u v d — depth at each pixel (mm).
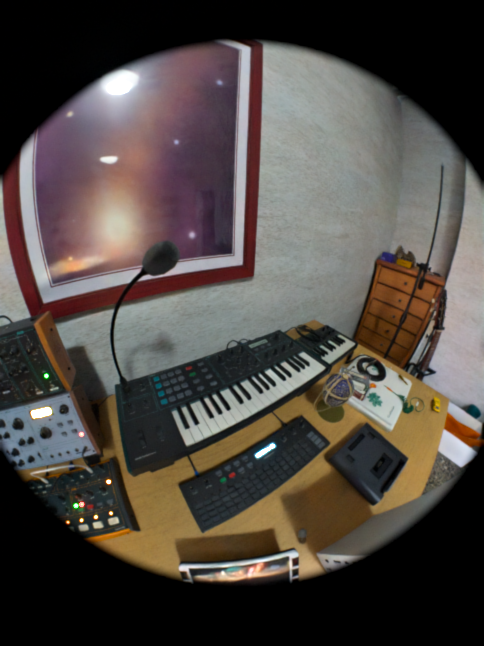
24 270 268
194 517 230
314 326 919
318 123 532
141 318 516
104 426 397
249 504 260
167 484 300
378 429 409
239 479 307
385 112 711
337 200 782
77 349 430
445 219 979
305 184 638
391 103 705
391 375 554
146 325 534
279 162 538
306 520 237
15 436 172
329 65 386
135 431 321
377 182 942
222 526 233
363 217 984
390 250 1511
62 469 257
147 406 382
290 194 622
